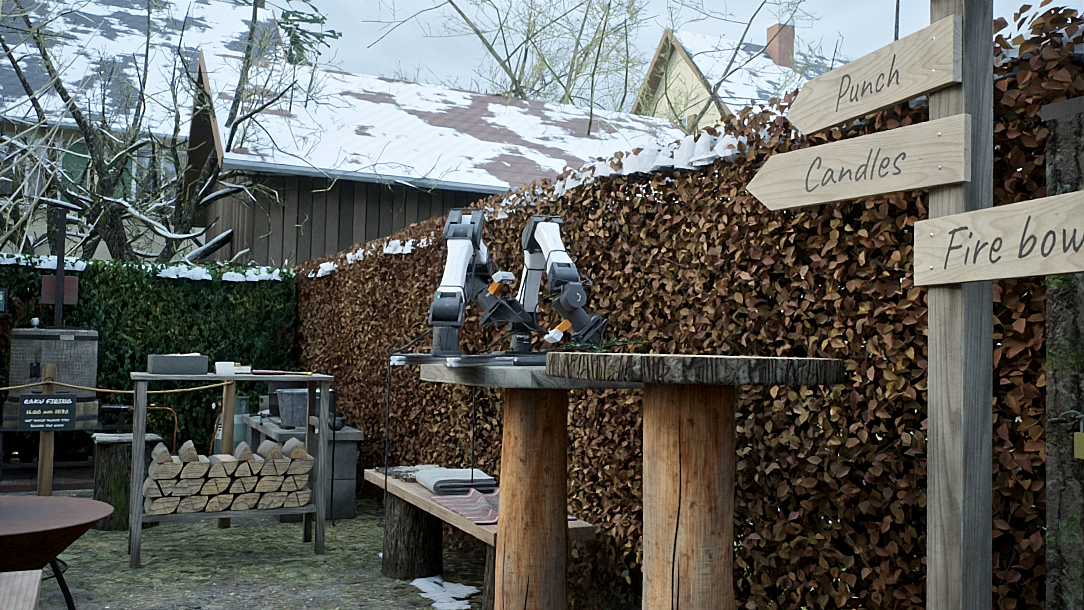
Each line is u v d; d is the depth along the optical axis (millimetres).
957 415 1671
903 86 1800
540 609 2523
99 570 4252
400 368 5694
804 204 1973
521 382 2291
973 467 1670
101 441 5088
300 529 5283
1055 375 1743
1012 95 1931
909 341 2214
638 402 3375
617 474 3321
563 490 2603
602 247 3537
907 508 2401
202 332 8019
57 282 7225
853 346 2333
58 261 7232
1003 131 1939
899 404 2220
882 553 2219
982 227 1587
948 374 1692
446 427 5010
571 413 3659
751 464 2696
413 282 5485
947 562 1678
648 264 3232
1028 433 1876
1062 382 1730
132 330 7779
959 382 1670
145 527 5205
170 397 7892
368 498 6383
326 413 4705
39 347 6596
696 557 1904
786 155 2022
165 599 3803
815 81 2083
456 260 2457
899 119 2356
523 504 2537
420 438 5387
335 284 7513
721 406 1939
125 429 7790
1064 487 1718
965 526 1657
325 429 4701
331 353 7317
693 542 1904
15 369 6628
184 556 4563
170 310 7896
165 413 8117
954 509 1669
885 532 2260
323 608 3725
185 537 5001
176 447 8090
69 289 7368
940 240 1688
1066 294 1730
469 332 4672
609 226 3454
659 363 1730
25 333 6607
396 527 4237
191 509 4459
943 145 1696
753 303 2620
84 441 7946
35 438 7497
